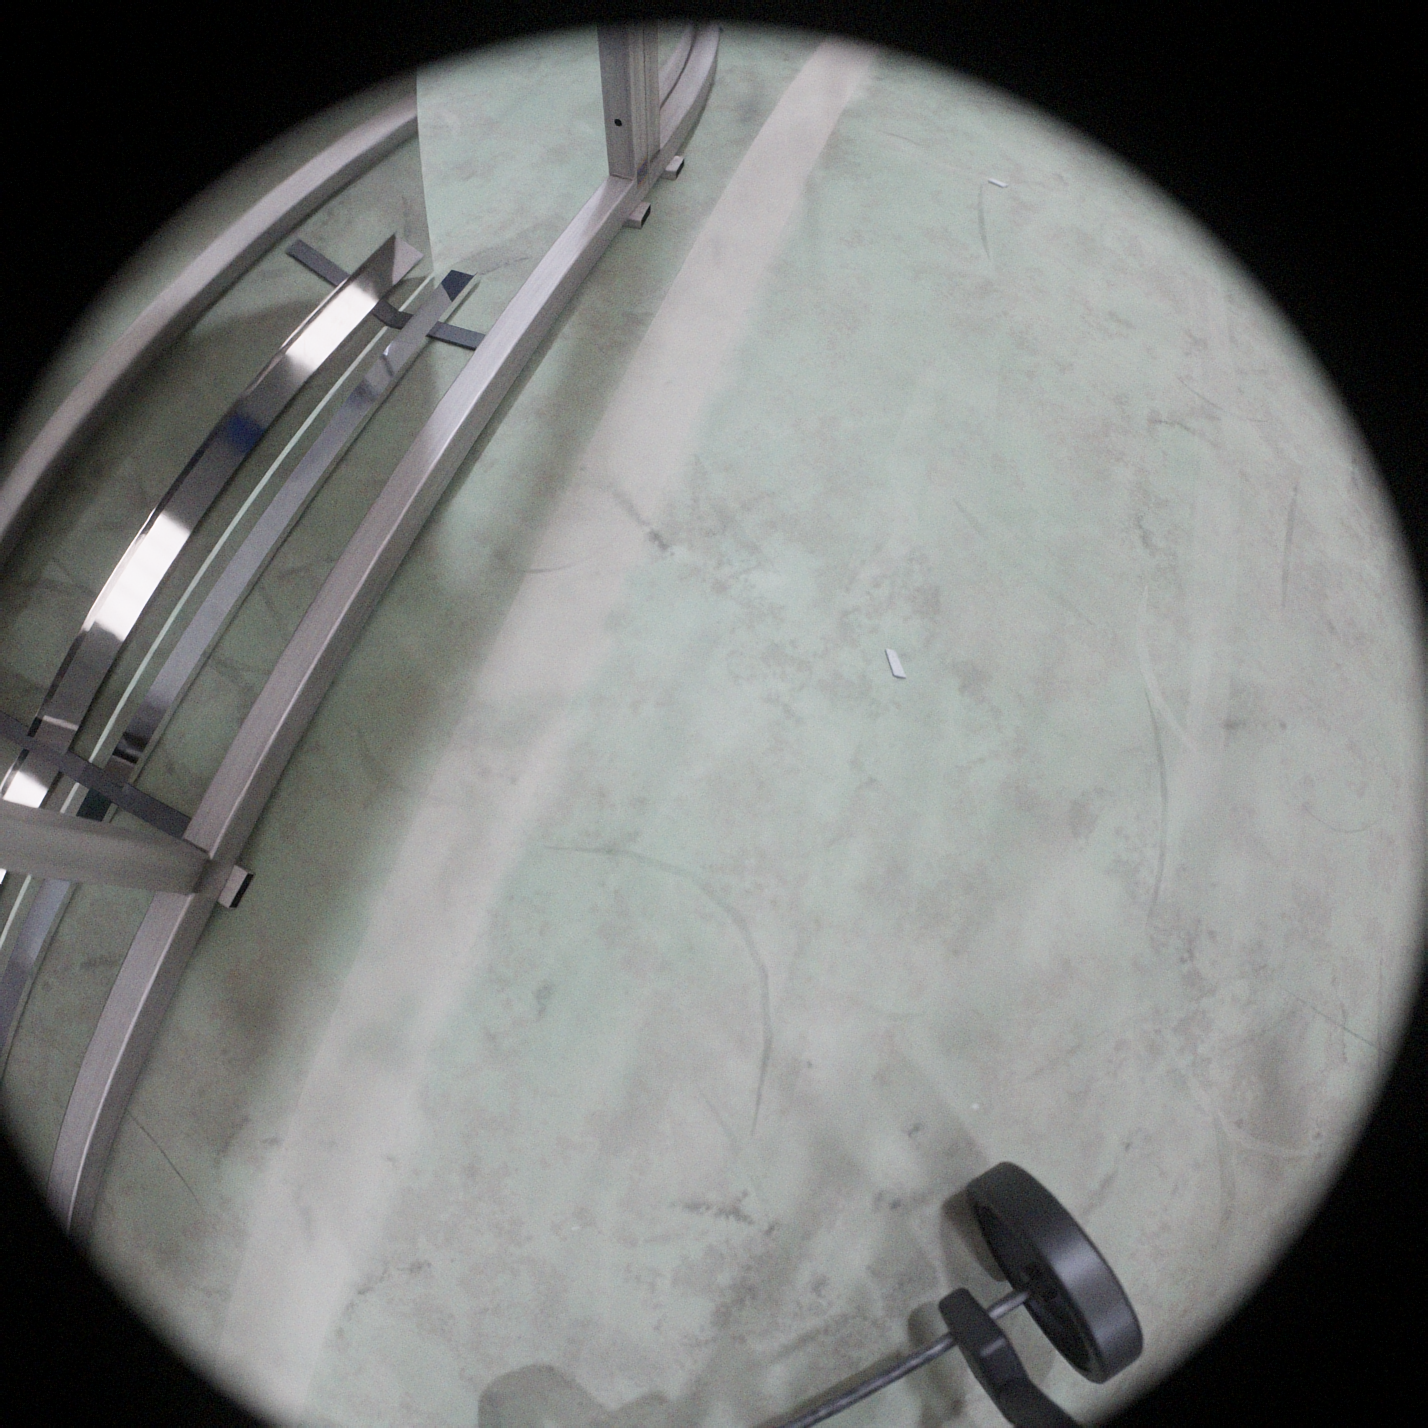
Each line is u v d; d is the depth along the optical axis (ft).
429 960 2.011
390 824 2.103
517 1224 1.845
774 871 2.077
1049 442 2.445
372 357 2.520
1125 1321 1.248
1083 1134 1.902
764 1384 1.745
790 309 2.576
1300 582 2.332
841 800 2.128
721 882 2.068
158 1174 1.848
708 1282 1.813
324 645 2.047
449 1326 1.774
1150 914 2.050
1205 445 2.466
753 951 2.023
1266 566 2.343
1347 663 2.259
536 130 2.868
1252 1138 1.885
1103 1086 1.933
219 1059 1.935
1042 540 2.345
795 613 2.270
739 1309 1.796
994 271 2.655
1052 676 2.227
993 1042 1.965
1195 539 2.361
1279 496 2.422
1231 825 2.115
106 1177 1.836
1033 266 2.671
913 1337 1.773
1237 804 2.132
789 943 2.029
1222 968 2.010
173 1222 1.815
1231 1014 1.977
